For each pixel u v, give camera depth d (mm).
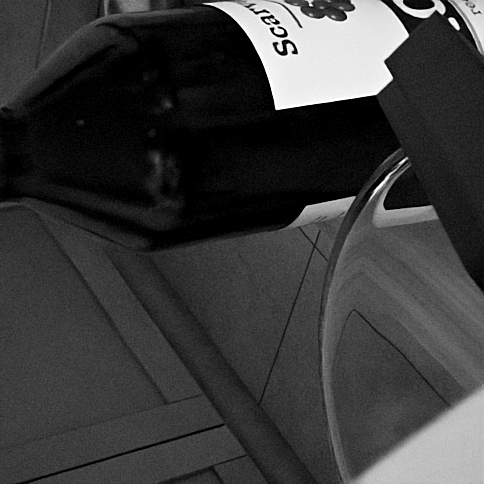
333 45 442
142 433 2041
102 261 2311
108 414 2065
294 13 446
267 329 2113
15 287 2227
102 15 2372
